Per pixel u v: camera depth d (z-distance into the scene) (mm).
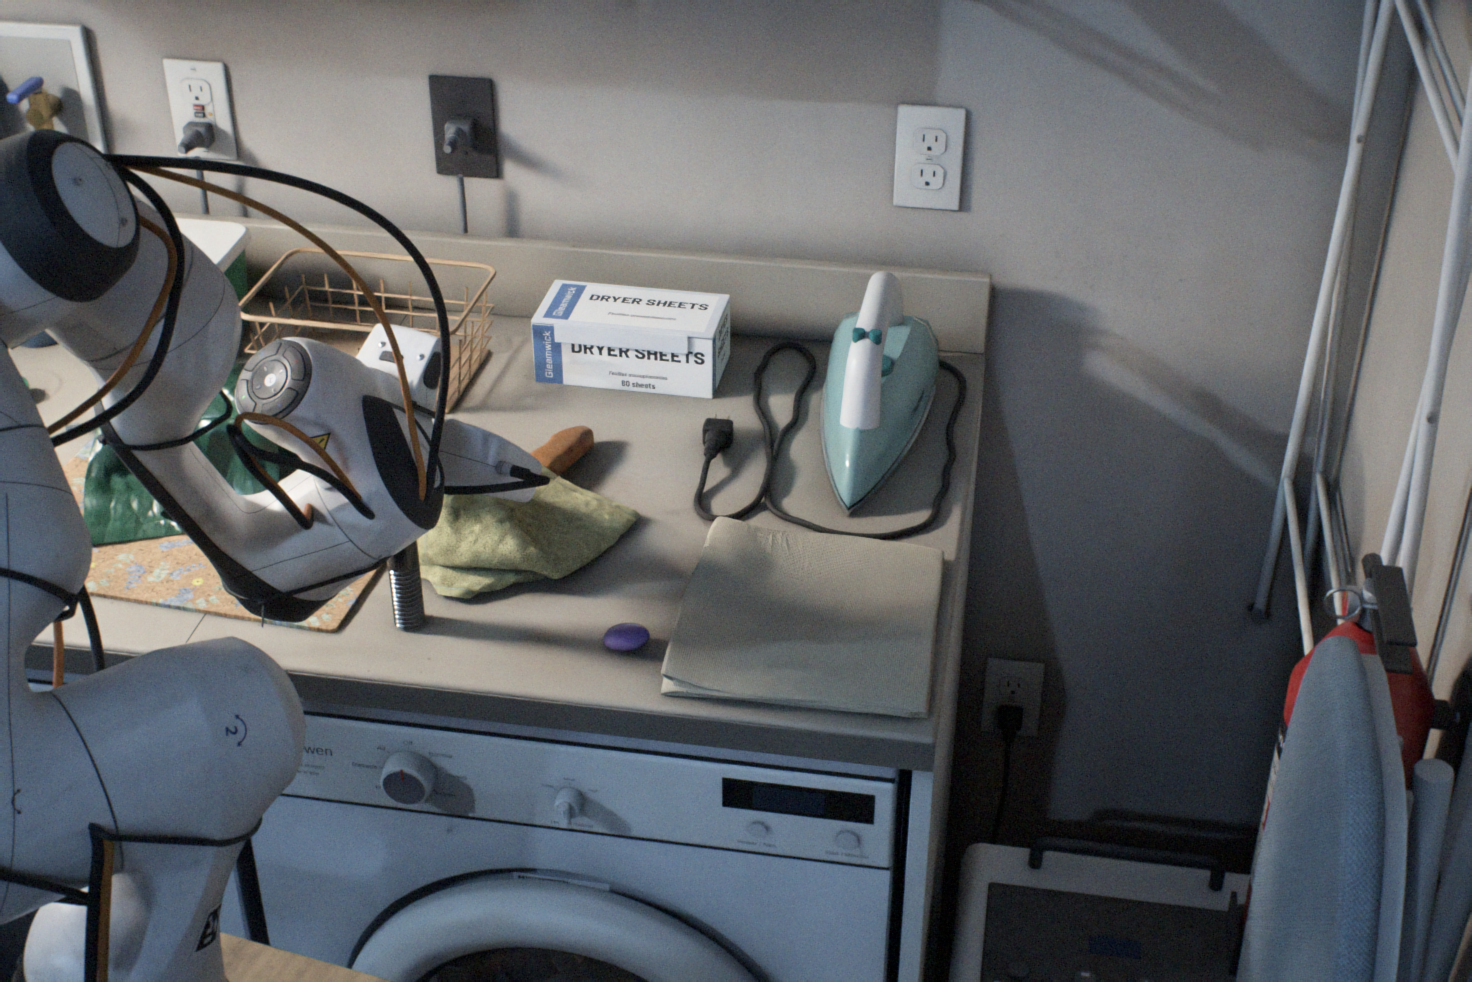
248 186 2176
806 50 1973
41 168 1099
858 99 1991
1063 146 1978
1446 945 1213
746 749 1582
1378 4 1805
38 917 1137
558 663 1628
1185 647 2283
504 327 2133
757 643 1637
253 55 2088
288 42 2072
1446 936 1210
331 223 2183
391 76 2072
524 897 1748
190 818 1064
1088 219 2016
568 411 1979
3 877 1001
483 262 2123
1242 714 2320
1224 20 1880
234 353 1325
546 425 1956
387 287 2163
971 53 1943
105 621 1681
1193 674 2301
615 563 1751
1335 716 1085
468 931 1759
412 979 1814
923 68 1961
